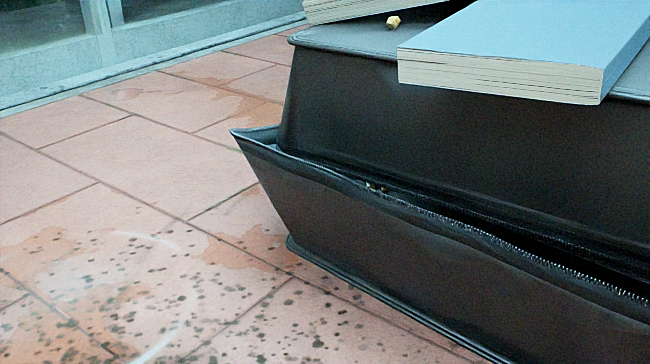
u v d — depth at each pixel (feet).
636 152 1.024
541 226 1.205
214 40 3.798
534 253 1.678
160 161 2.316
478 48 1.058
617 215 1.090
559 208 1.164
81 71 3.271
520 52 1.013
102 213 1.977
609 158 1.061
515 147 1.185
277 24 4.147
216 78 3.202
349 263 1.584
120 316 1.520
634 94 0.981
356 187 1.280
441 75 1.085
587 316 1.034
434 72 1.090
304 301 1.551
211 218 1.927
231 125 2.617
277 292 1.587
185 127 2.611
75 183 2.170
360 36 1.469
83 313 1.534
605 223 1.112
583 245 1.162
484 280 1.190
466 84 1.064
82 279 1.662
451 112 1.261
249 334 1.448
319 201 1.451
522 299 1.145
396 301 1.515
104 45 3.331
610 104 1.026
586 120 1.065
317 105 1.536
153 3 5.027
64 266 1.719
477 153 1.252
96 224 1.917
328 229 1.522
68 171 2.258
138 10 4.795
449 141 1.290
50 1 5.108
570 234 1.167
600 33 1.067
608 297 0.970
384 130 1.408
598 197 1.102
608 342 1.044
